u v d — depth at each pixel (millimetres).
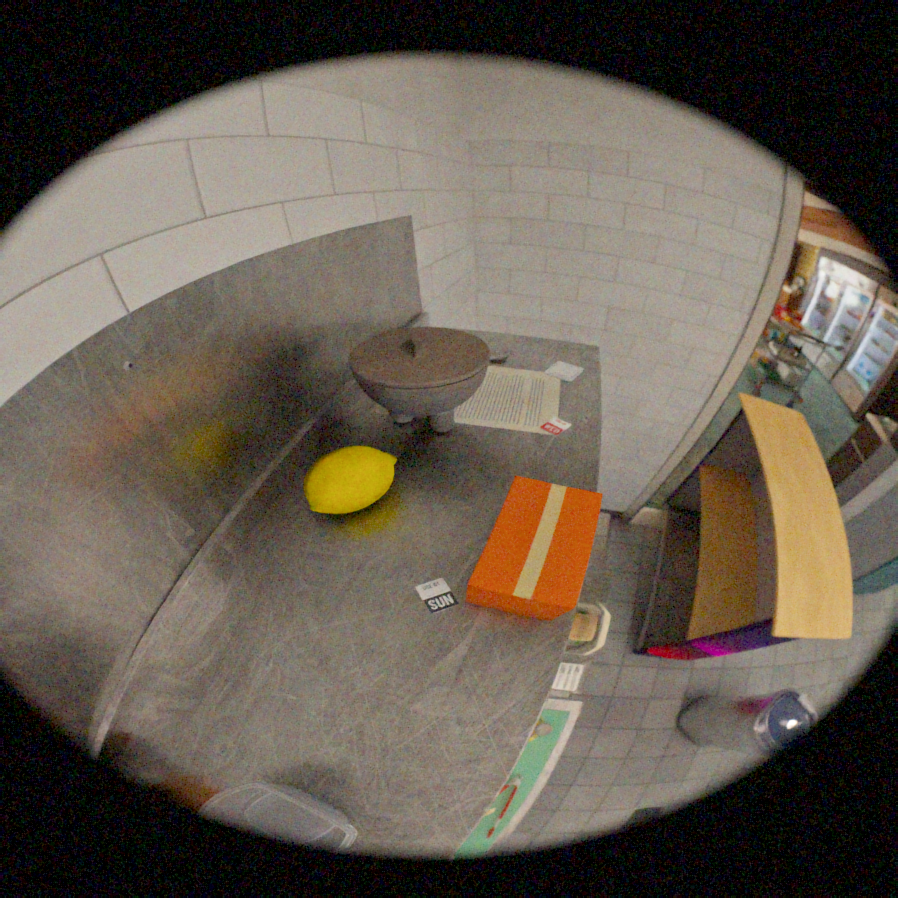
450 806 134
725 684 1018
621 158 487
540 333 1083
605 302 907
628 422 1277
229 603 289
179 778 125
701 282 721
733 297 710
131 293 169
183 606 262
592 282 865
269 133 169
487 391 508
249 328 289
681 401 1102
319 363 413
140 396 207
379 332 529
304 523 359
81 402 161
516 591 224
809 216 1495
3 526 111
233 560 326
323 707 215
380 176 359
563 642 251
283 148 198
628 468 1495
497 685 227
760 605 928
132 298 172
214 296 236
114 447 195
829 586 536
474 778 158
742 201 440
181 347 228
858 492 986
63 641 138
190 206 168
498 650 252
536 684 224
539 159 568
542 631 261
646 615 1408
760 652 1090
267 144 179
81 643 155
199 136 118
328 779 156
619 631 1386
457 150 529
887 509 834
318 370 416
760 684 939
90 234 112
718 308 764
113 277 149
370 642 263
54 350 133
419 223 526
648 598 1492
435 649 256
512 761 169
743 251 573
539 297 969
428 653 254
